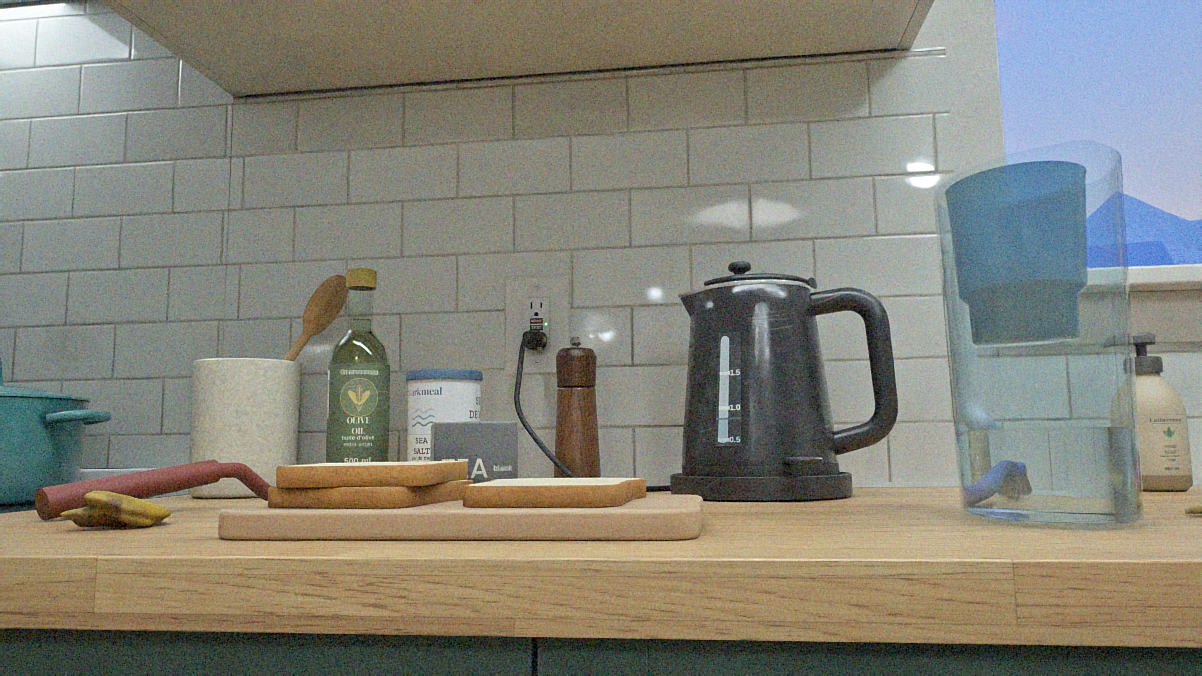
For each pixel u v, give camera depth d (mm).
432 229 1128
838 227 1057
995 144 1052
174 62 1210
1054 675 409
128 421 1153
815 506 732
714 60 1097
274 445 984
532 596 425
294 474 535
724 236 1075
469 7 955
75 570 459
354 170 1153
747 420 816
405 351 1112
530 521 501
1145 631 386
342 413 981
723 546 462
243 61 1081
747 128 1088
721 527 564
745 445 811
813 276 1054
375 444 987
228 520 527
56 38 1241
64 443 959
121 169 1201
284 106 1179
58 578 459
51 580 460
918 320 1031
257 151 1176
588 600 421
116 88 1218
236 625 443
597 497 509
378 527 513
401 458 1096
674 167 1094
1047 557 402
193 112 1196
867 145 1065
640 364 1069
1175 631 384
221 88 1195
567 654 440
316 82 1146
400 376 1109
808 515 645
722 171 1085
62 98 1227
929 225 1043
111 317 1175
